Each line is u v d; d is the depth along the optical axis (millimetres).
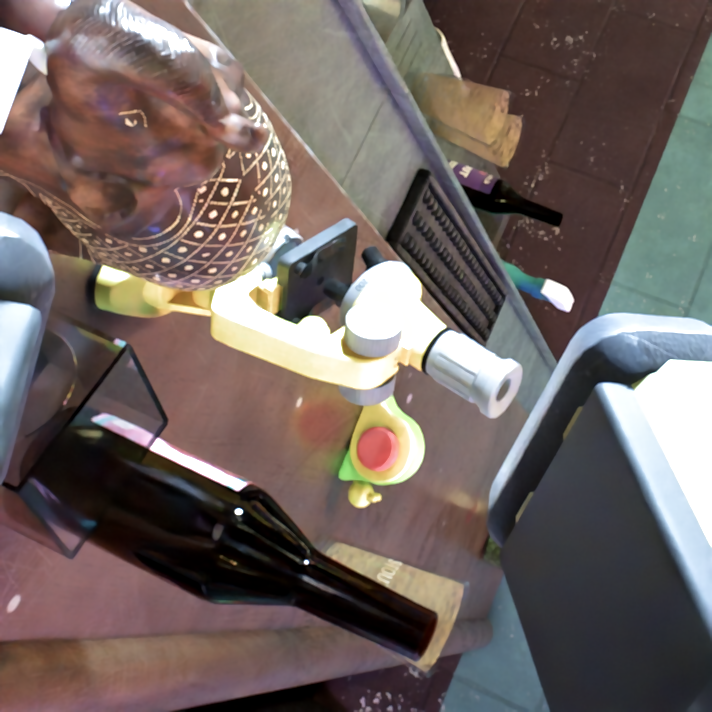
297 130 843
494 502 88
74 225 465
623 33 2673
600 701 73
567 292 1925
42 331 69
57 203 453
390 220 1086
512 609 2220
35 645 678
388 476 1085
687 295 2418
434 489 1482
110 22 384
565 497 80
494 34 2711
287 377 909
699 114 2573
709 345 83
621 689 71
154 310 637
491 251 1403
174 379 737
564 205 2527
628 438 75
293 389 929
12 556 629
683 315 2403
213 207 456
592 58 2658
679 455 75
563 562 79
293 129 837
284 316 641
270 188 488
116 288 614
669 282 2433
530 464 85
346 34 868
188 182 435
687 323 85
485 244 1378
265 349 605
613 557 74
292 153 791
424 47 1704
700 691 65
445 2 2760
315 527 1090
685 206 2494
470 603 1991
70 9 394
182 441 775
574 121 2601
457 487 1604
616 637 72
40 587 667
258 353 608
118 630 777
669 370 80
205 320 750
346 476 1099
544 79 2651
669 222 2484
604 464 76
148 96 408
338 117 903
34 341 64
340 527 1163
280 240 658
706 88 2596
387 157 1027
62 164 432
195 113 401
